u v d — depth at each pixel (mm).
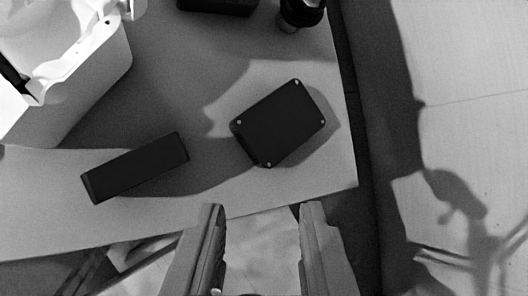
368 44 1254
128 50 219
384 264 1408
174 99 263
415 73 1035
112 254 865
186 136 267
